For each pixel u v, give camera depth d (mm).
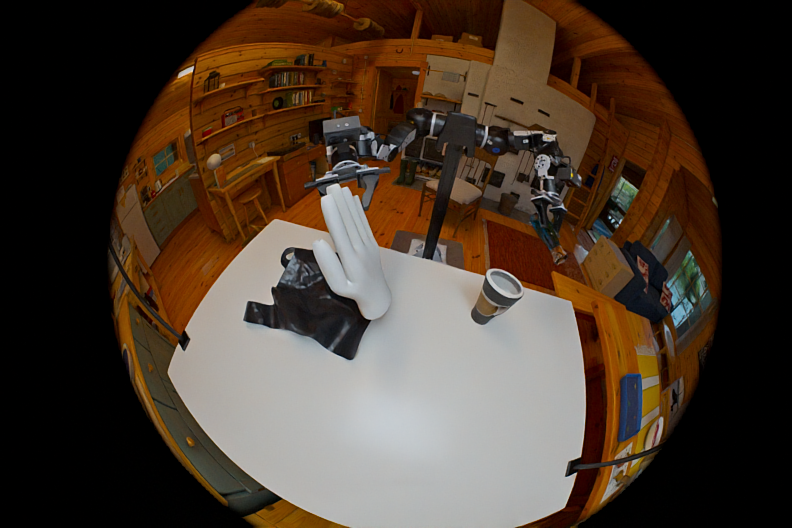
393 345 456
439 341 479
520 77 1457
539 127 1888
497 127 571
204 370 247
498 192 2832
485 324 530
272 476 138
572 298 1110
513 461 248
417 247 1106
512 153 2327
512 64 1519
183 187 1287
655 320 1386
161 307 546
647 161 1087
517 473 218
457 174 2824
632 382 344
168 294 823
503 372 429
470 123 540
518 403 366
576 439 250
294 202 2138
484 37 2410
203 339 305
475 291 611
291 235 669
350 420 310
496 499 165
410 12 1275
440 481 223
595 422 526
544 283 1780
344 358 411
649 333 558
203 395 194
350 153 329
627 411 250
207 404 184
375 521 117
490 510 138
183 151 1085
